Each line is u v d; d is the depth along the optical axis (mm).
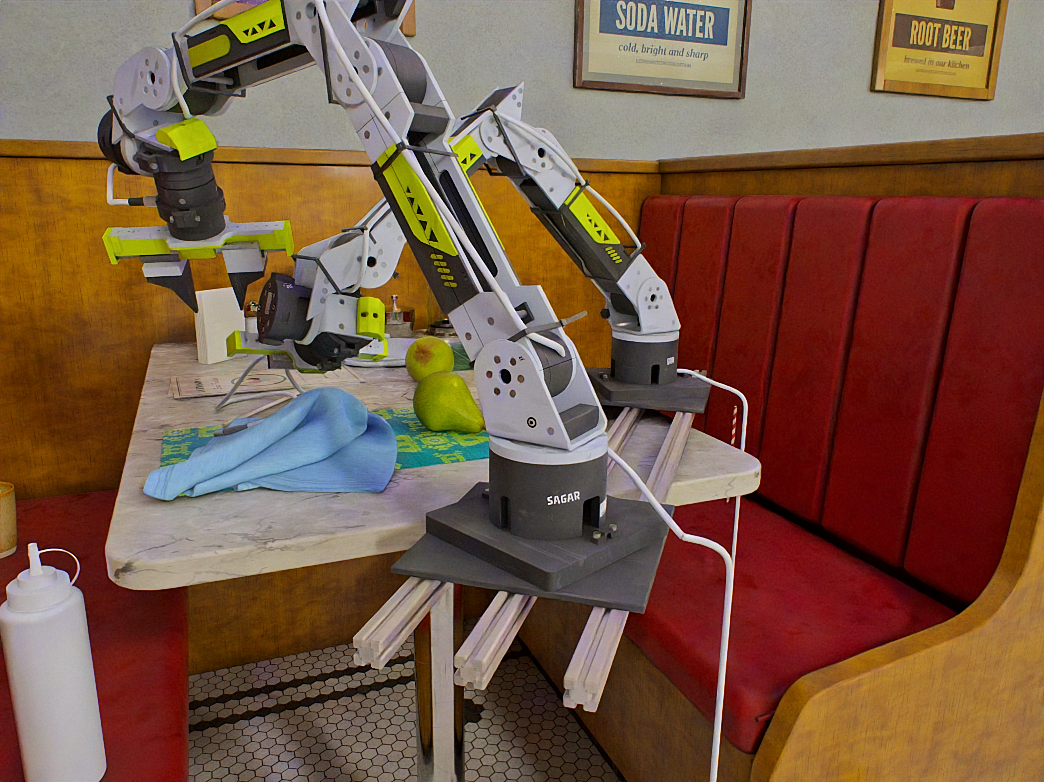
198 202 778
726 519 1443
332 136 1602
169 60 707
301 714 1603
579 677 458
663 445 879
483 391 595
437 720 988
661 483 762
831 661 1002
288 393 1124
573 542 580
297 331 798
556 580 538
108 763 808
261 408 1064
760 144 2006
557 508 578
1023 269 1022
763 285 1486
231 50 660
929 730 977
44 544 1306
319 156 1571
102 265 1478
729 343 1582
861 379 1272
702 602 1145
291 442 825
